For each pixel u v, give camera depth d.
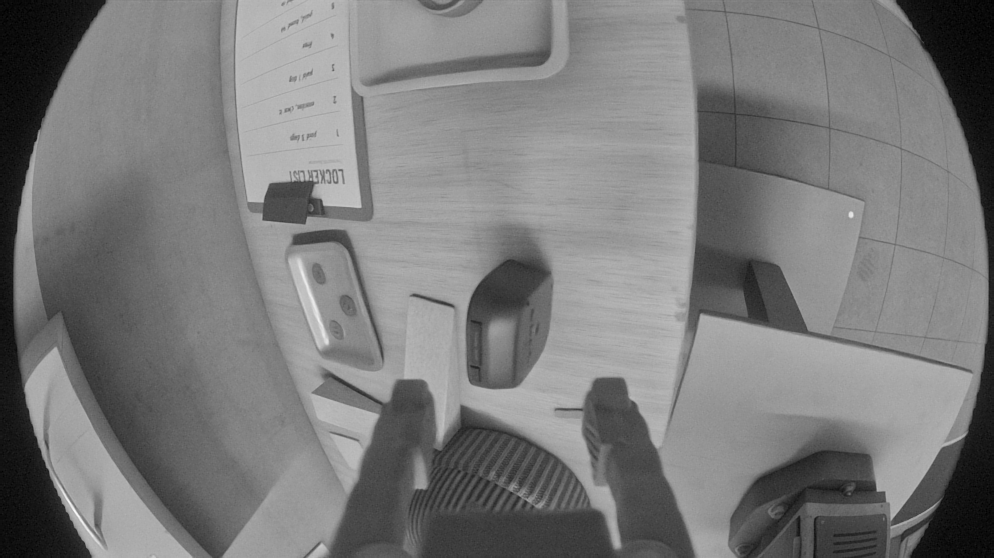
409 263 0.334
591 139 0.228
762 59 0.762
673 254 0.234
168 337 0.358
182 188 0.357
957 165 0.415
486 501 0.301
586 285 0.270
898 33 0.390
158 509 0.241
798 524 0.262
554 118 0.232
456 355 0.347
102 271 0.264
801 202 0.858
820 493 0.279
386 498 0.104
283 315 0.477
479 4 0.210
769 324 0.313
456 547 0.051
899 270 0.741
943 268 0.607
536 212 0.264
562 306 0.285
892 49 0.462
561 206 0.255
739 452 0.370
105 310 0.270
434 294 0.335
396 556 0.080
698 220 1.028
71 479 0.105
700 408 0.373
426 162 0.286
